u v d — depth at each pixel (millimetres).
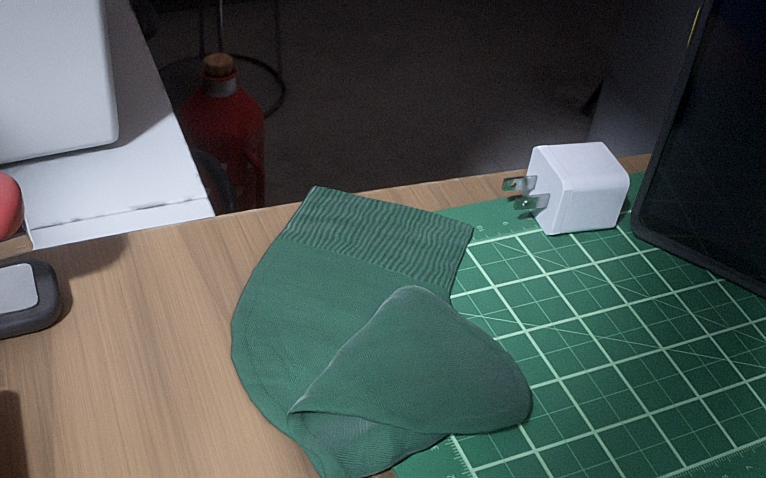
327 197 377
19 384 322
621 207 346
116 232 418
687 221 332
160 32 1967
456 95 1756
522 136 1658
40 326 335
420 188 383
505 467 286
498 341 321
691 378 305
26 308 334
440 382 293
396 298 318
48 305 336
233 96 1202
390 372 293
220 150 1226
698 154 309
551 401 302
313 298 334
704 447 286
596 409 299
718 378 305
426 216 363
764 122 282
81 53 409
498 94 1757
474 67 1828
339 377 292
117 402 315
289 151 1643
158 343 331
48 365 327
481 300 334
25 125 433
